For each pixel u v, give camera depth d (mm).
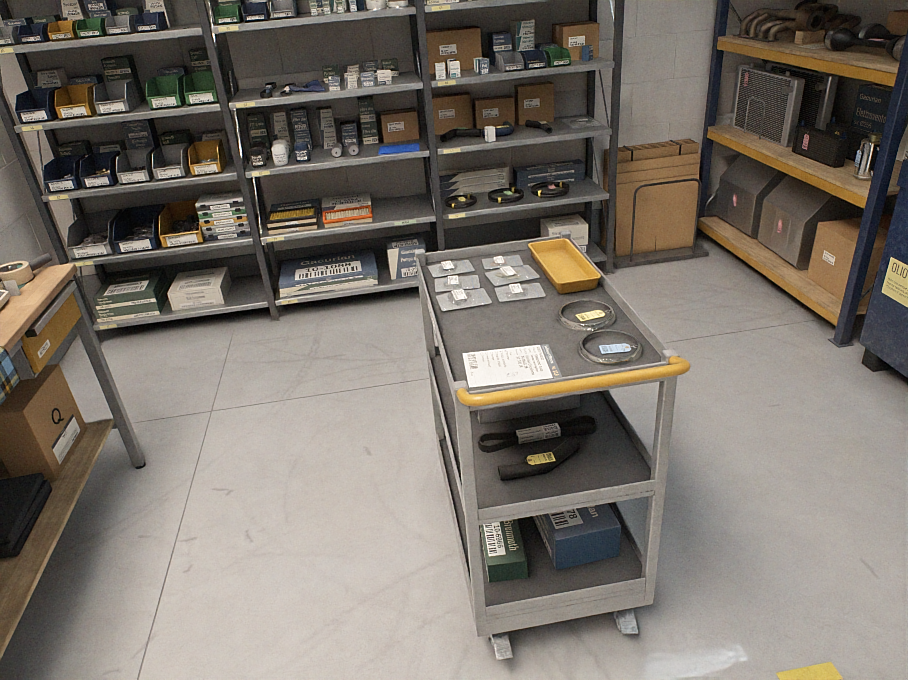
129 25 3039
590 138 4000
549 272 1878
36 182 3295
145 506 2553
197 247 3560
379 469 2633
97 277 4011
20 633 2090
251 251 4079
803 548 2137
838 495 2322
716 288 3747
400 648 1939
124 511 2538
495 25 3672
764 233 3791
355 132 3695
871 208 2816
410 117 3680
